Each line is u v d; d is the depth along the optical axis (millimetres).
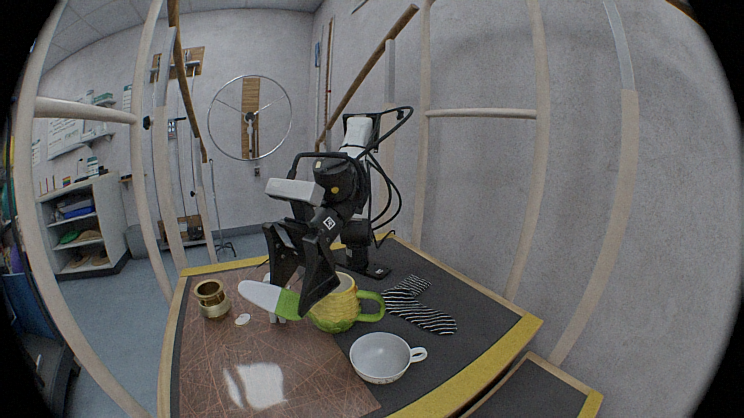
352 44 1332
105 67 851
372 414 256
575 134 430
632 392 197
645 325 242
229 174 2074
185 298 444
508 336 392
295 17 1861
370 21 1111
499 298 524
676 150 167
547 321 542
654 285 241
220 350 329
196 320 385
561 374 340
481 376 310
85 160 1023
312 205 287
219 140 1924
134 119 295
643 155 265
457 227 857
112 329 674
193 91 1619
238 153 2067
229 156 1917
